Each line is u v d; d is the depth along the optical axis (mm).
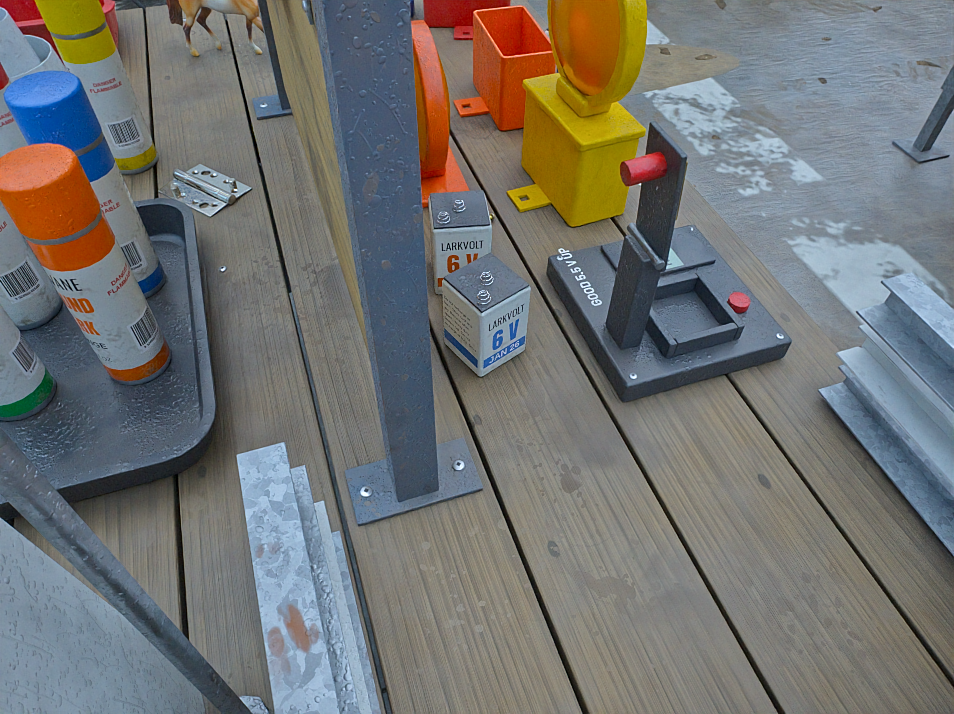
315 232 902
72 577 385
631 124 841
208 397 664
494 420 711
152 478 650
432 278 848
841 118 2345
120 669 410
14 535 340
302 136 910
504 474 670
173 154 1013
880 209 2022
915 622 582
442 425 706
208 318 800
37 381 690
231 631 570
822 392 723
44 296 769
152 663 458
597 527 635
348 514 640
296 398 726
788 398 734
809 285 1809
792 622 581
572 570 608
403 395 529
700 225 921
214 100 1112
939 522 627
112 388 726
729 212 2004
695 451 690
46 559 363
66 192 561
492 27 1096
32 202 551
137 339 690
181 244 874
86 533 293
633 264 659
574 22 777
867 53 2652
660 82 2486
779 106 2391
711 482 667
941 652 566
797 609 588
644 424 710
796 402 731
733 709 536
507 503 650
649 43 2682
